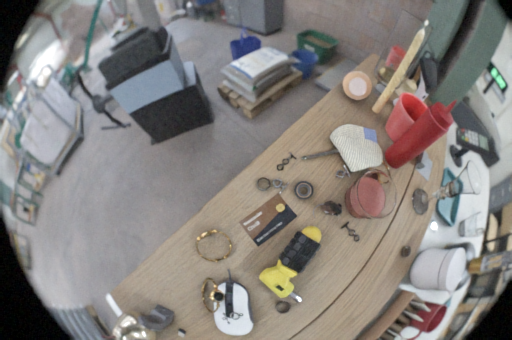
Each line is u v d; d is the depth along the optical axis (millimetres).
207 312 188
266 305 201
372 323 179
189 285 212
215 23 2814
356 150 309
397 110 291
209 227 265
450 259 132
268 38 2339
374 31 1478
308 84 1792
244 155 1394
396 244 235
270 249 249
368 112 382
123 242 992
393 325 136
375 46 1624
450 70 294
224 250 248
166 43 856
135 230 1062
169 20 3276
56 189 1112
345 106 389
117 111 1717
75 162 1346
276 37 2353
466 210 267
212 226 267
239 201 288
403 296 186
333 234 258
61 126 1049
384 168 311
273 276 202
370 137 342
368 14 1356
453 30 201
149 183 1269
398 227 251
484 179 301
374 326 166
